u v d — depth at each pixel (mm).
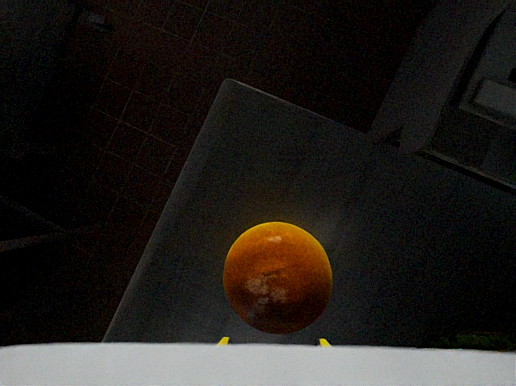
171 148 1264
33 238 927
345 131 274
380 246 265
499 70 169
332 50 1195
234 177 285
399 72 327
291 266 222
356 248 267
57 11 1143
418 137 175
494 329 249
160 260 291
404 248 262
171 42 1288
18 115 1142
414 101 218
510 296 249
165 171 1264
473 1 191
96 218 1293
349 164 272
